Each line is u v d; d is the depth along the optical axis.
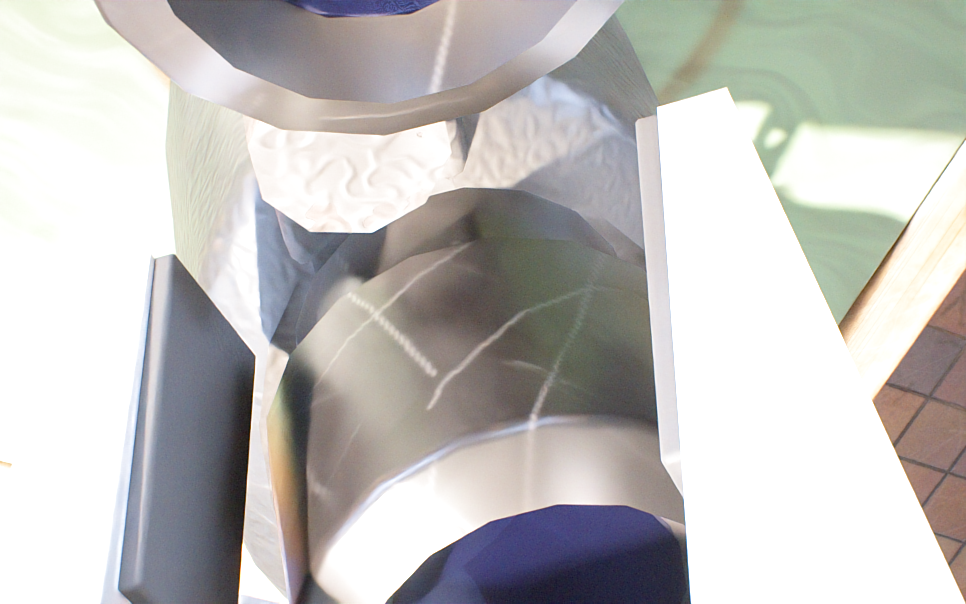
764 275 0.148
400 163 0.167
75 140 0.339
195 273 0.202
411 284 0.174
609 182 0.195
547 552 0.168
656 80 0.351
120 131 0.340
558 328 0.167
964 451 1.602
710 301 0.148
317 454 0.168
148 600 0.157
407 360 0.167
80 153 0.341
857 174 0.369
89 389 0.168
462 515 0.158
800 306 0.145
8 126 0.336
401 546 0.159
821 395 0.140
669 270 0.152
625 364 0.165
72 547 0.158
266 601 1.137
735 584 0.133
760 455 0.138
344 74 0.135
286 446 0.176
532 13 0.135
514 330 0.166
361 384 0.168
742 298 0.147
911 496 0.132
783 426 0.139
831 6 0.348
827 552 0.132
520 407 0.159
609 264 0.178
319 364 0.175
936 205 0.377
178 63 0.134
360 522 0.160
